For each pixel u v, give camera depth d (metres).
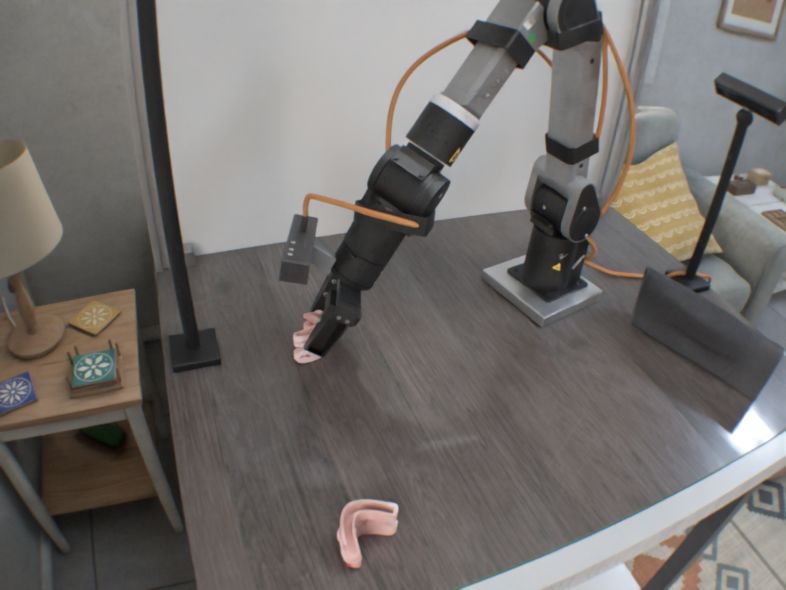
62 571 1.268
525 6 0.527
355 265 0.623
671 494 0.554
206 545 0.483
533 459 0.589
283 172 0.831
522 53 0.543
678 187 1.863
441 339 0.738
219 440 0.583
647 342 0.756
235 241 0.869
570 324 0.779
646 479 0.568
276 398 0.638
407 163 0.574
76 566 1.289
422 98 0.840
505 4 0.548
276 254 0.873
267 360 0.686
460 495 0.549
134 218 1.743
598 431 0.623
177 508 1.483
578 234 0.732
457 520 0.525
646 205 1.807
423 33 0.777
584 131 0.657
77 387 1.077
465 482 0.562
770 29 2.249
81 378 1.088
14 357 1.145
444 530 0.516
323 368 0.682
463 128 0.564
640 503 0.543
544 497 0.549
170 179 0.541
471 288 0.833
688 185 2.065
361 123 0.830
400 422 0.622
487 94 0.561
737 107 2.494
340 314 0.598
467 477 0.567
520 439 0.610
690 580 1.351
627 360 0.724
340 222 0.920
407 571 0.479
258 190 0.833
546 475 0.572
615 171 1.042
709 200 1.973
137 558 1.341
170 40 0.657
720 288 1.775
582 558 0.495
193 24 0.656
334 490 0.545
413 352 0.715
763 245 1.760
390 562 0.485
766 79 2.458
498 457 0.589
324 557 0.485
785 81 2.524
